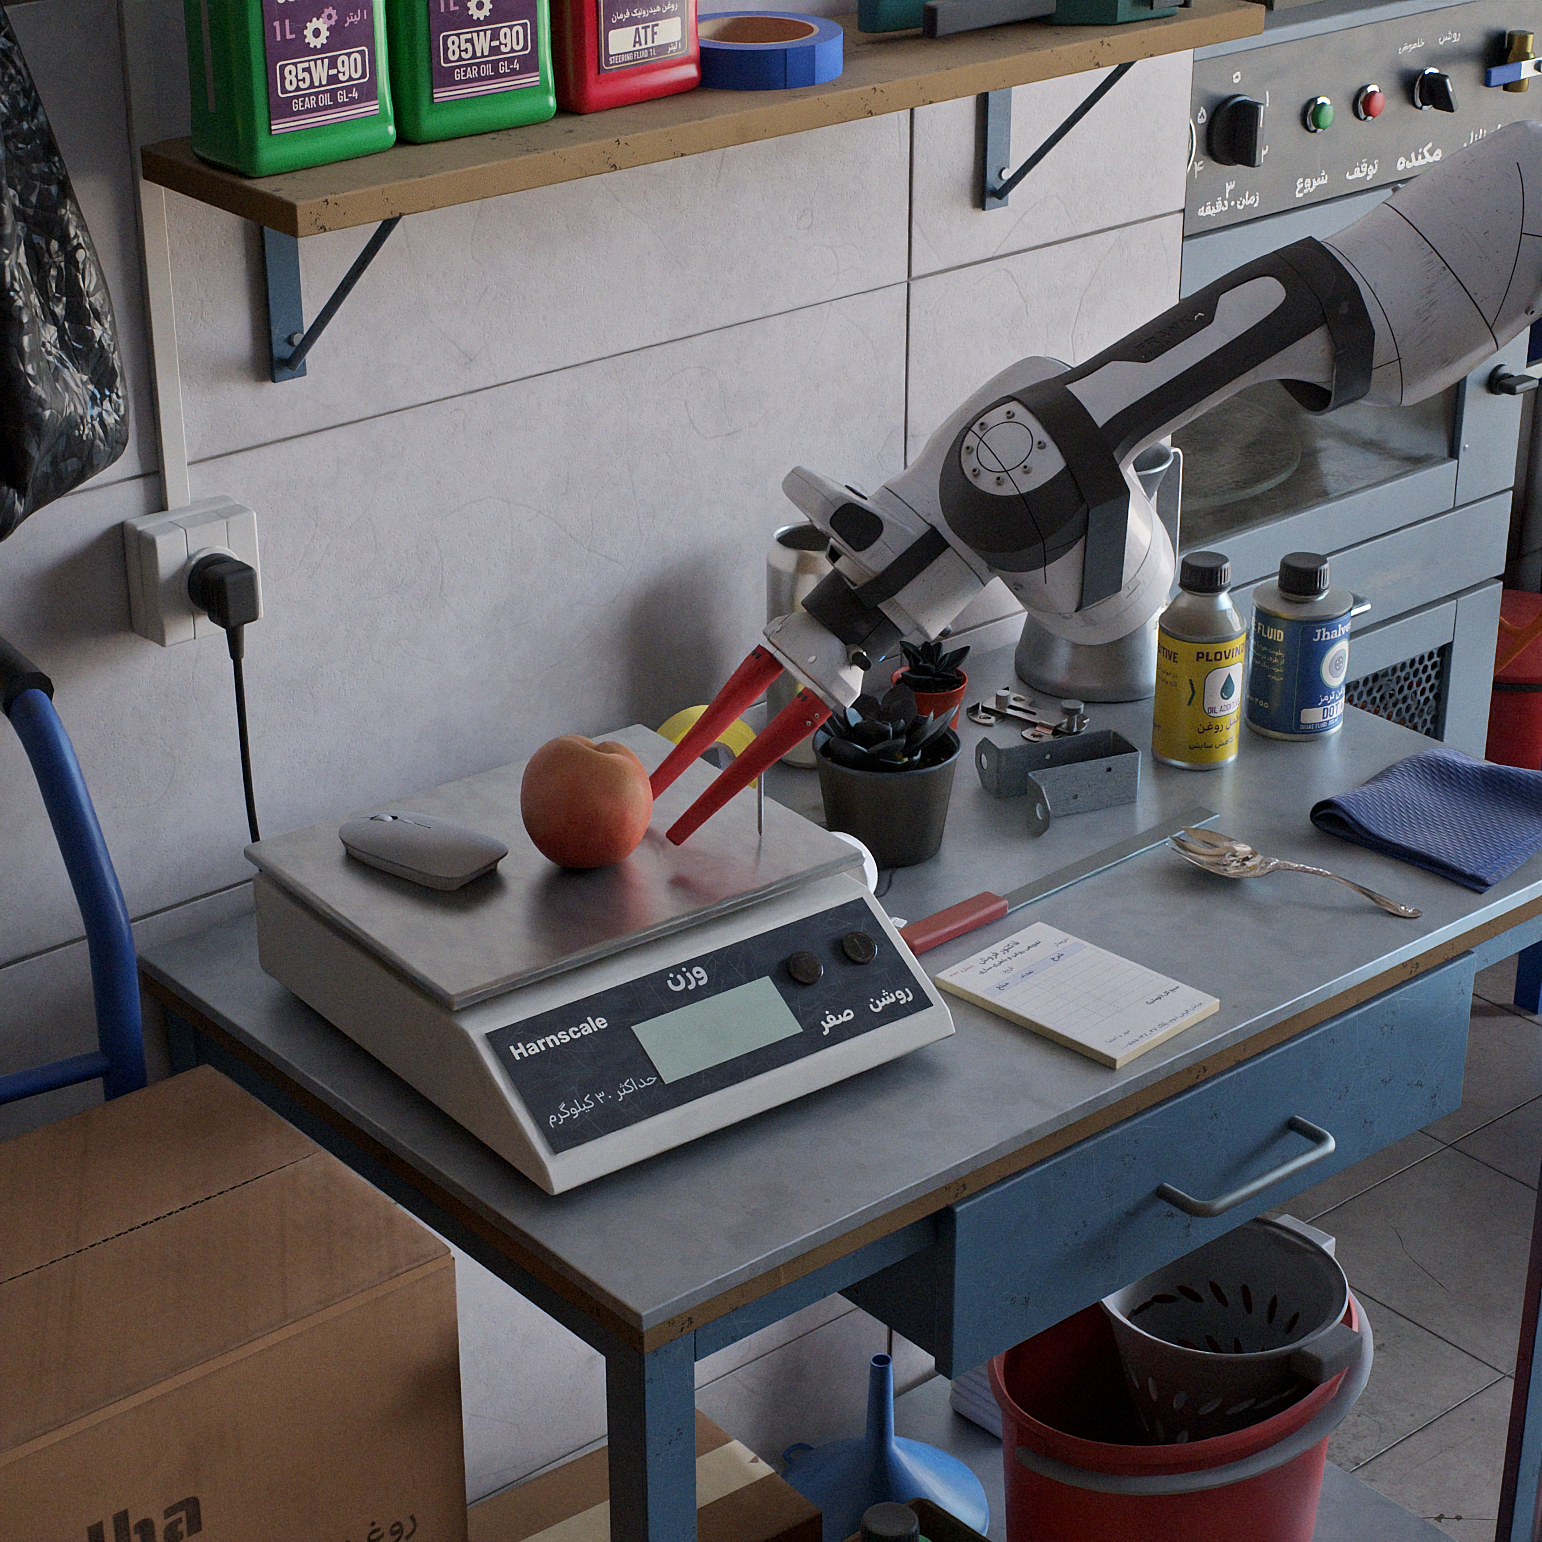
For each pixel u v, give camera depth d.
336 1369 1.605
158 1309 1.579
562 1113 1.744
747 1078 1.799
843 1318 2.602
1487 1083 3.493
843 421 2.260
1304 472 3.109
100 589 1.900
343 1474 1.635
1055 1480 2.252
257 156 1.733
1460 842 2.124
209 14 1.715
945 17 2.009
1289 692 2.269
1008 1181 1.818
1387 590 3.019
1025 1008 1.919
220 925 2.034
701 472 2.187
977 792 2.210
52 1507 1.512
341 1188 1.677
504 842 1.923
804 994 1.847
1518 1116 3.430
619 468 2.137
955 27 2.019
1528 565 4.153
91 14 1.771
